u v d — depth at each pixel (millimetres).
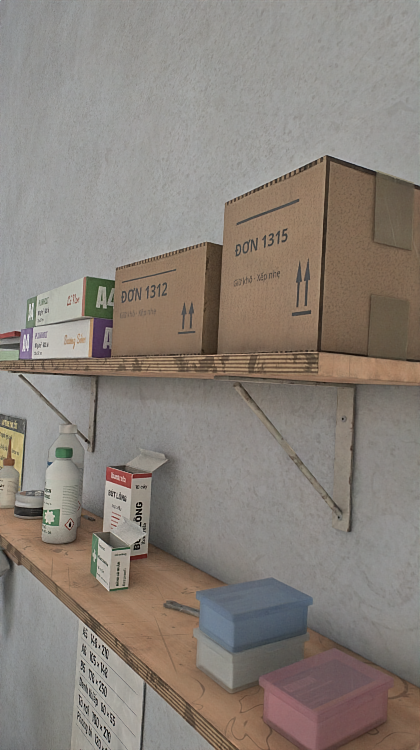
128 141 1197
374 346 482
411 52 627
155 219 1082
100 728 1136
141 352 677
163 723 958
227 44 917
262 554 778
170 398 1000
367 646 629
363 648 633
